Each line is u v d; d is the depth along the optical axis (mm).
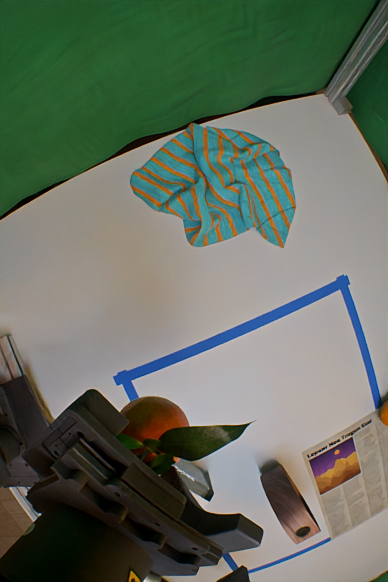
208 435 172
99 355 481
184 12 226
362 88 416
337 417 478
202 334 482
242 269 483
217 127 488
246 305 482
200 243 475
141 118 429
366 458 476
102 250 484
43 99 275
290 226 485
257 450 478
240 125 488
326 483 475
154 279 483
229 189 441
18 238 485
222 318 482
